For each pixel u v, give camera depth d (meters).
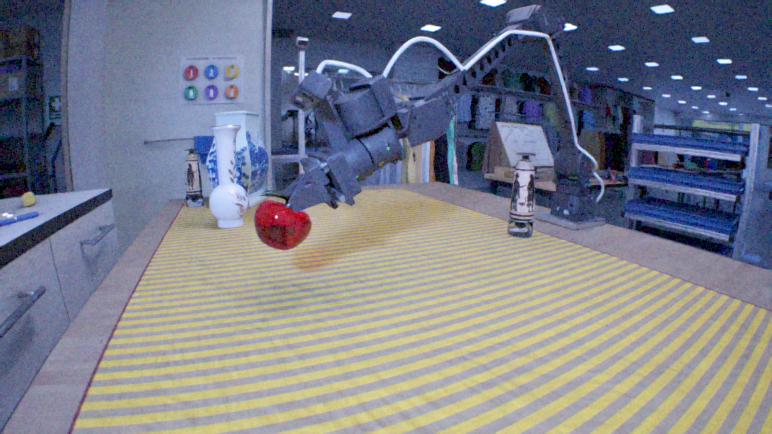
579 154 0.839
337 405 0.280
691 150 1.332
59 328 0.449
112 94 1.720
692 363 0.291
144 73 1.781
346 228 0.854
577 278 0.545
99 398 0.242
